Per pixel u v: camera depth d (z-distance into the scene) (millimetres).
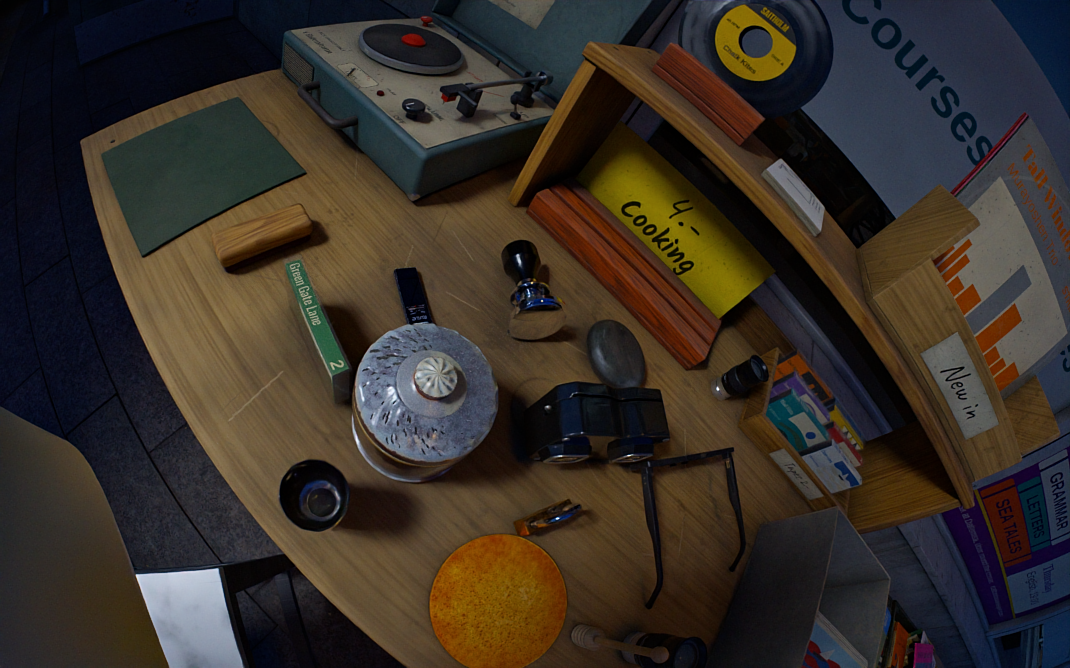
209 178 330
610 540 342
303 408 284
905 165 699
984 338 321
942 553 951
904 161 696
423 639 234
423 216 442
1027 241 248
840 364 1049
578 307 477
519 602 276
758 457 490
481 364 273
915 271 280
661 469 409
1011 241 263
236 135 371
